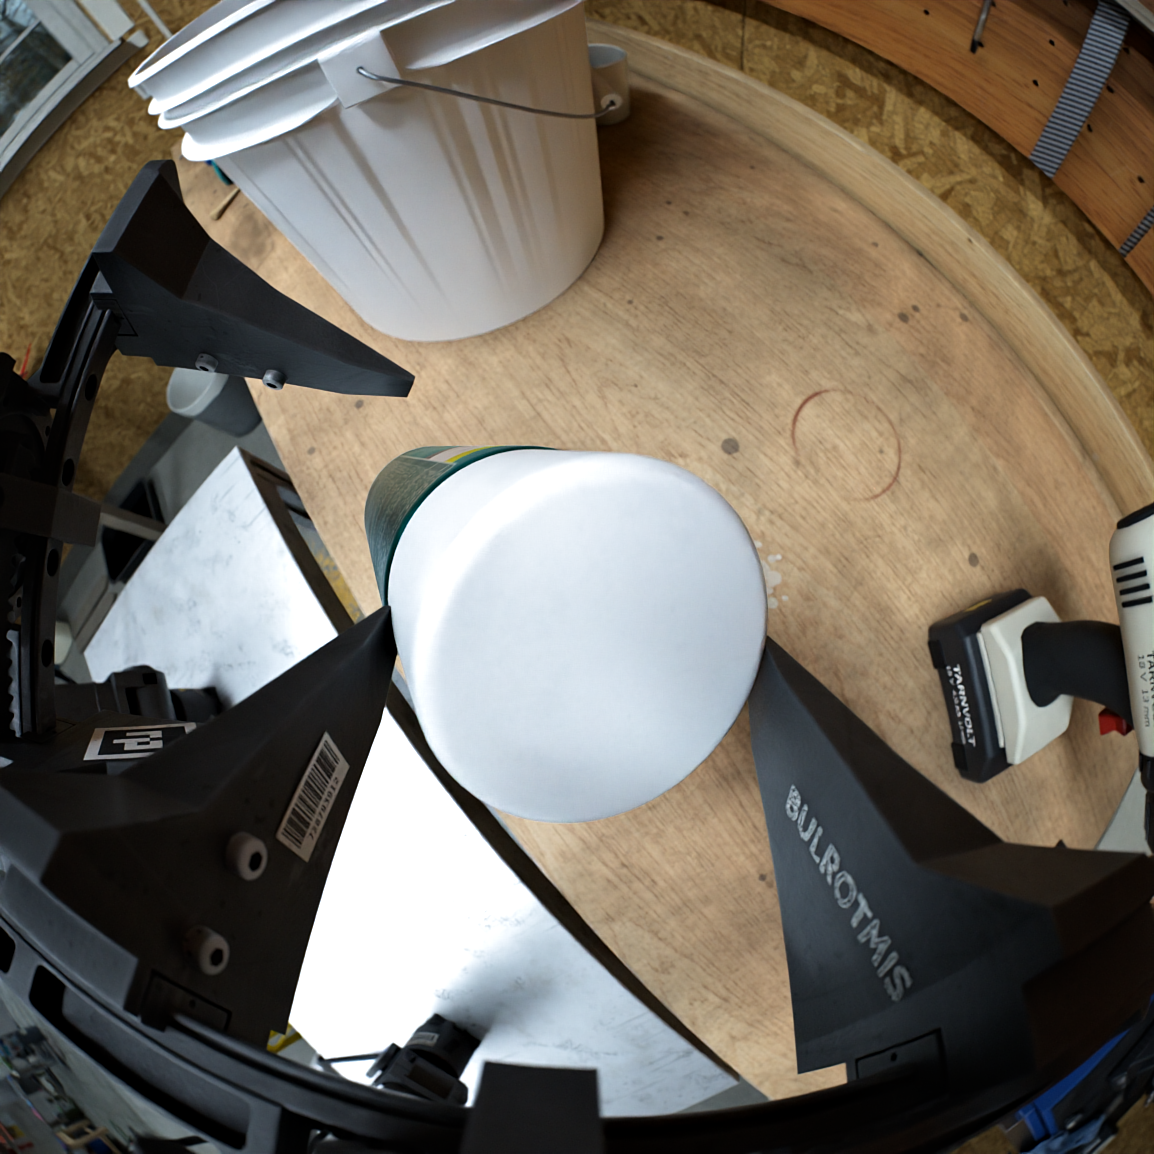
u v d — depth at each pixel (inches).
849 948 2.11
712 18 12.93
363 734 3.43
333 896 16.21
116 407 49.59
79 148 19.22
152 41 14.89
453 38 6.20
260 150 7.56
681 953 13.10
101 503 45.48
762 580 3.45
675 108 18.27
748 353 15.72
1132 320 8.21
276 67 5.25
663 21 14.86
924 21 5.96
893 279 15.50
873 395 14.97
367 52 5.48
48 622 2.93
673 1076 13.38
